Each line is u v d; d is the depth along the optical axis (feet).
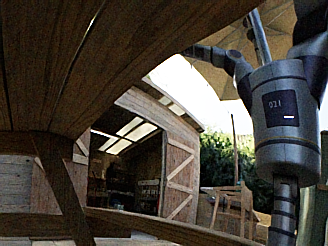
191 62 3.624
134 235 10.623
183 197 9.472
